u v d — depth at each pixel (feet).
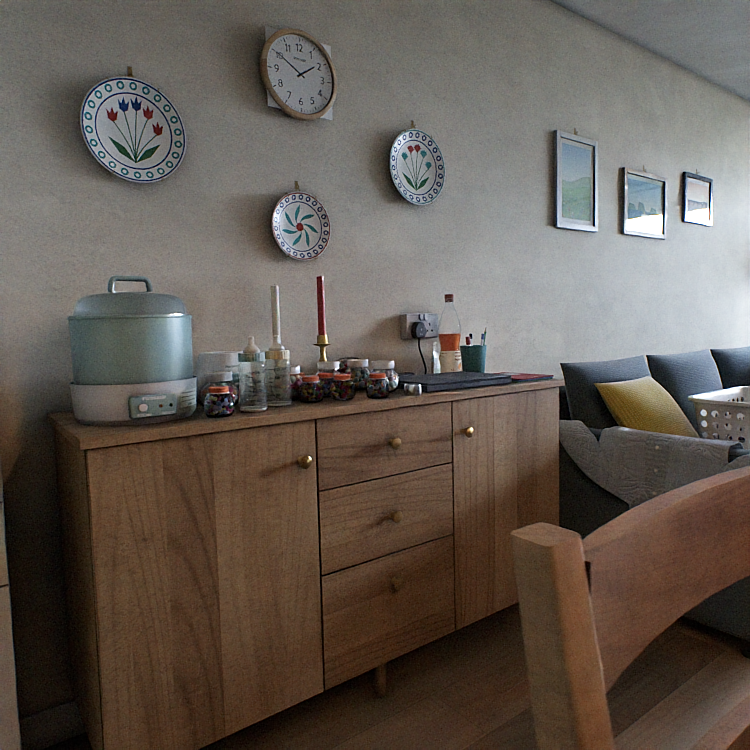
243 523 3.957
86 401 3.682
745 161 11.530
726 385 9.587
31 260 4.316
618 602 0.986
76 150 4.463
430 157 6.533
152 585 3.610
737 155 11.305
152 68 4.769
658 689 5.002
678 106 9.874
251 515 3.990
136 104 4.661
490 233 7.248
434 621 5.074
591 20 8.275
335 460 4.384
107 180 4.602
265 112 5.380
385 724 4.652
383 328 6.308
